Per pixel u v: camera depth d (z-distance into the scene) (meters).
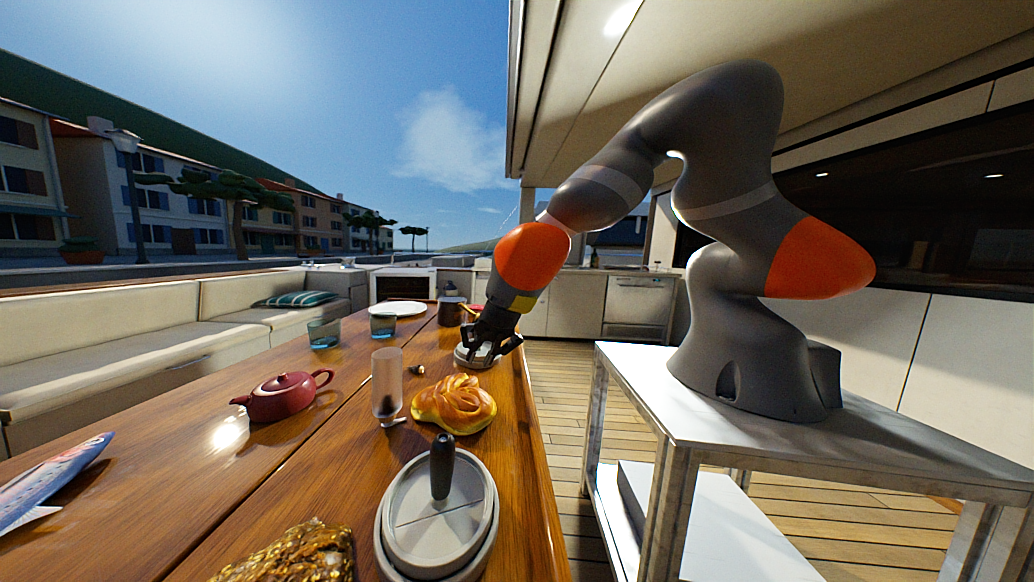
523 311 0.395
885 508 0.762
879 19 0.691
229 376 0.498
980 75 0.793
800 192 2.092
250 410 0.364
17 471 0.284
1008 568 0.314
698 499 0.600
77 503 0.251
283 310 1.665
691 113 0.316
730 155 0.329
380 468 0.302
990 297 0.756
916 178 1.662
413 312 0.960
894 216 2.268
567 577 0.197
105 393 0.823
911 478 0.319
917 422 0.406
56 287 1.082
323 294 1.888
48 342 0.933
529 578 0.206
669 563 0.386
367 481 0.285
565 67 0.912
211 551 0.215
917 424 0.401
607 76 0.942
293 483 0.279
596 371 0.713
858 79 0.923
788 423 0.395
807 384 0.414
